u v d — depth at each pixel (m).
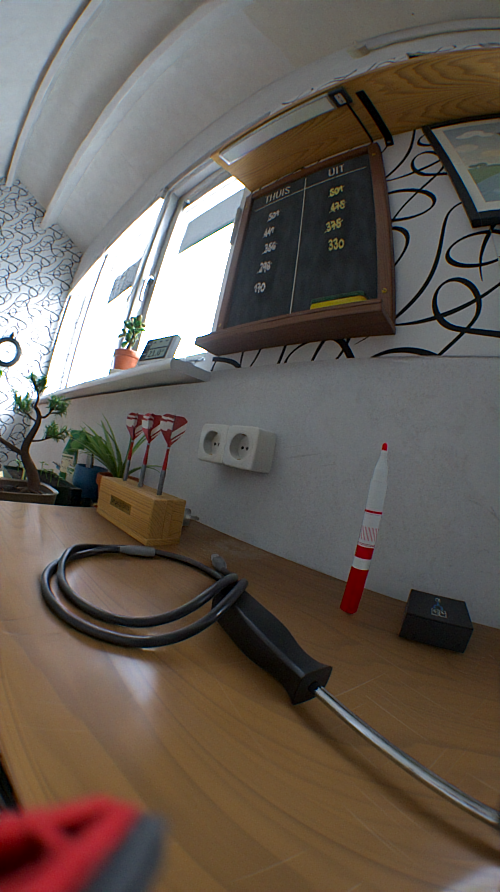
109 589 0.216
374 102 0.269
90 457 0.761
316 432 0.403
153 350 0.707
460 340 0.286
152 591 0.231
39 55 0.484
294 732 0.101
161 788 0.063
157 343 0.708
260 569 0.335
